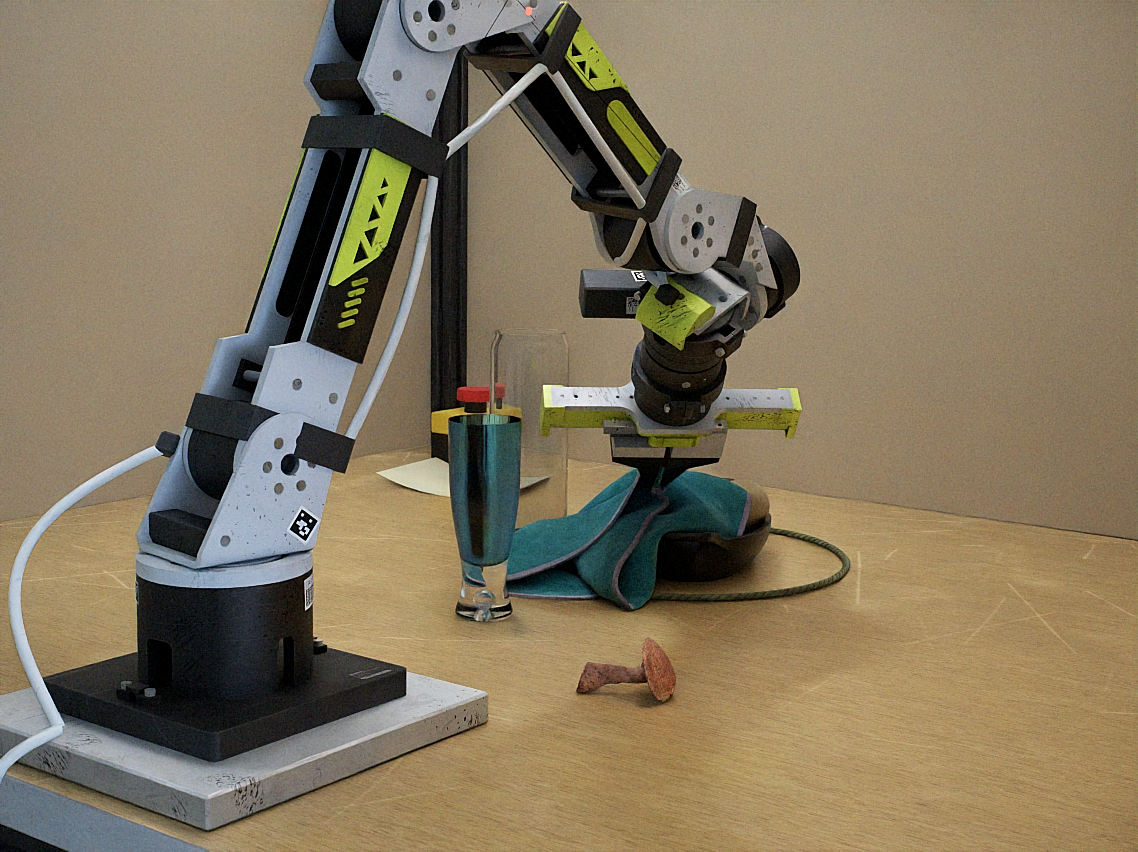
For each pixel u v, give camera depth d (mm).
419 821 796
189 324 1594
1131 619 1184
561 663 1055
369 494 1595
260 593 868
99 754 829
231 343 919
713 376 1148
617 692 998
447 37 922
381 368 911
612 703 977
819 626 1152
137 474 1562
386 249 913
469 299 1870
